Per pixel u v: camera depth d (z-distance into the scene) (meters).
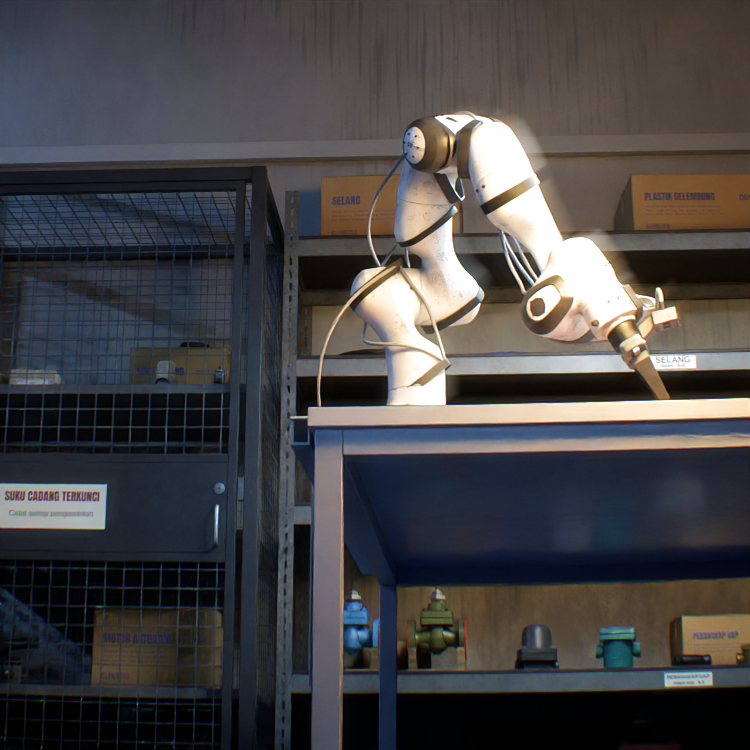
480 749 4.491
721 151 5.071
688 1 5.301
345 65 5.307
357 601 4.362
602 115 5.175
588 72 5.234
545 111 5.195
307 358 4.430
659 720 4.480
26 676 3.981
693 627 4.315
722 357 4.340
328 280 4.918
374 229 4.636
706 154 5.096
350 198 4.680
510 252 2.937
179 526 4.082
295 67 5.318
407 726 4.530
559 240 2.800
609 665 4.206
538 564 3.676
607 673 4.060
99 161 5.205
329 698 2.143
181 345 4.689
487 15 5.336
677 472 2.602
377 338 4.961
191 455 4.149
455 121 2.868
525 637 4.246
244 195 4.401
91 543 4.082
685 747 4.445
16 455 4.182
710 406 2.228
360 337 4.966
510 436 2.251
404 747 4.509
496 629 4.613
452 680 4.084
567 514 2.998
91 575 4.758
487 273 4.840
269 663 4.436
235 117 5.269
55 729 4.597
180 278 5.080
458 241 4.520
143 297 5.066
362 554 3.399
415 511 2.963
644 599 4.610
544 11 5.326
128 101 5.319
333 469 2.258
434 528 3.158
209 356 4.649
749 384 4.693
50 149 5.233
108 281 5.094
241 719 3.894
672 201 4.582
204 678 4.104
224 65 5.341
